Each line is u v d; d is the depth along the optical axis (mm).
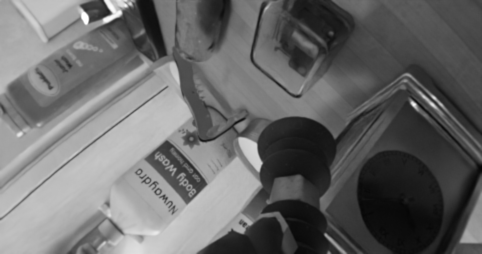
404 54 167
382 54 177
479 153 155
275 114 312
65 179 652
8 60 1422
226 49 295
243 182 1530
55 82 379
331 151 90
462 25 132
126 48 426
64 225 944
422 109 162
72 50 401
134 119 698
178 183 372
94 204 1053
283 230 52
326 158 84
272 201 71
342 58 200
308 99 255
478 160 154
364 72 195
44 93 371
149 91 576
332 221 125
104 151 711
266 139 91
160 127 929
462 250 1496
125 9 355
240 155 385
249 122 371
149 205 356
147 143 961
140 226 354
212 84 373
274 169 80
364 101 202
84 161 660
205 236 1405
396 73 179
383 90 180
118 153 809
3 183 458
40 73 378
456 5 128
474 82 145
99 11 410
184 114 1036
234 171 1536
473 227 212
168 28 356
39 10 1359
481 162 154
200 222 1418
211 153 395
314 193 74
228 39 281
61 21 1458
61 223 897
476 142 155
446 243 136
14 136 446
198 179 385
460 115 159
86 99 493
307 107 264
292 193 70
